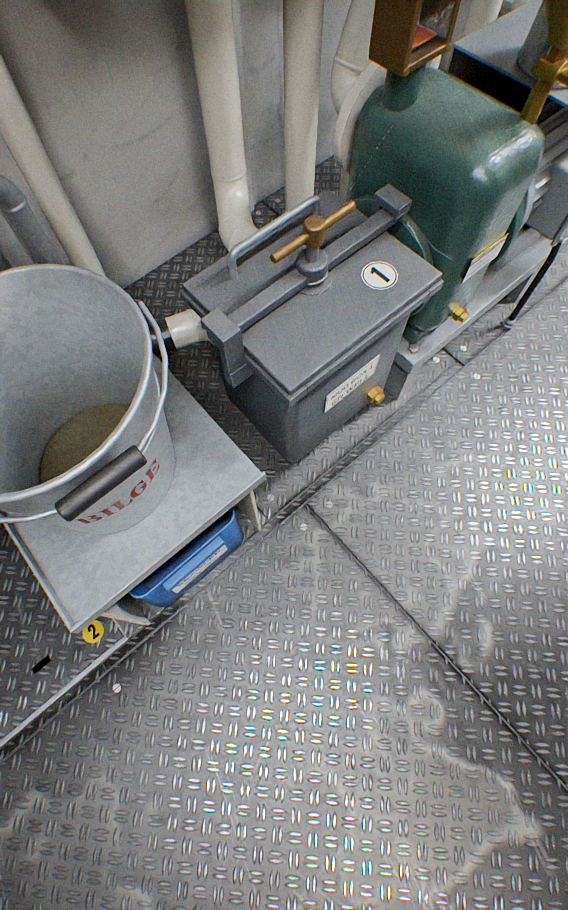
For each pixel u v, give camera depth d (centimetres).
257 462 99.7
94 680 85.0
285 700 82.5
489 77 81.3
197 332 84.4
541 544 90.8
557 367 105.4
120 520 59.2
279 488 97.3
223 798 77.4
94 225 101.3
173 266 121.3
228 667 84.9
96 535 64.2
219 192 79.7
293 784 77.7
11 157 81.0
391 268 62.4
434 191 61.9
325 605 88.3
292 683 83.5
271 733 80.7
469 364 106.6
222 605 89.0
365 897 71.7
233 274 61.9
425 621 86.5
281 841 74.8
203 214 119.5
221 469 67.1
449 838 74.1
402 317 62.3
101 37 76.9
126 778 79.0
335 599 88.6
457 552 90.9
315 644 85.8
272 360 57.7
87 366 62.5
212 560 86.2
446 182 60.0
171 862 74.3
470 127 58.3
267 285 62.2
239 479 66.4
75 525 55.5
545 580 88.3
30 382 60.6
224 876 73.4
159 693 83.7
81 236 80.1
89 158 90.2
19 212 61.1
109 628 88.3
